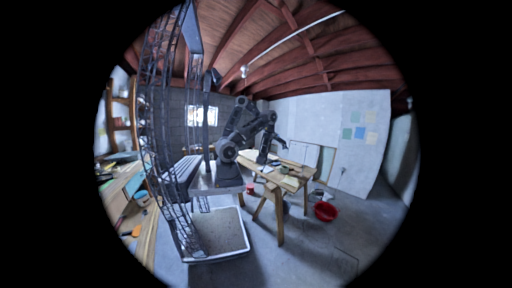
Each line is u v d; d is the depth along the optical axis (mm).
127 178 360
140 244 345
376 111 971
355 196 1330
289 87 1861
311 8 328
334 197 1419
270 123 593
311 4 311
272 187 701
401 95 691
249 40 820
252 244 751
